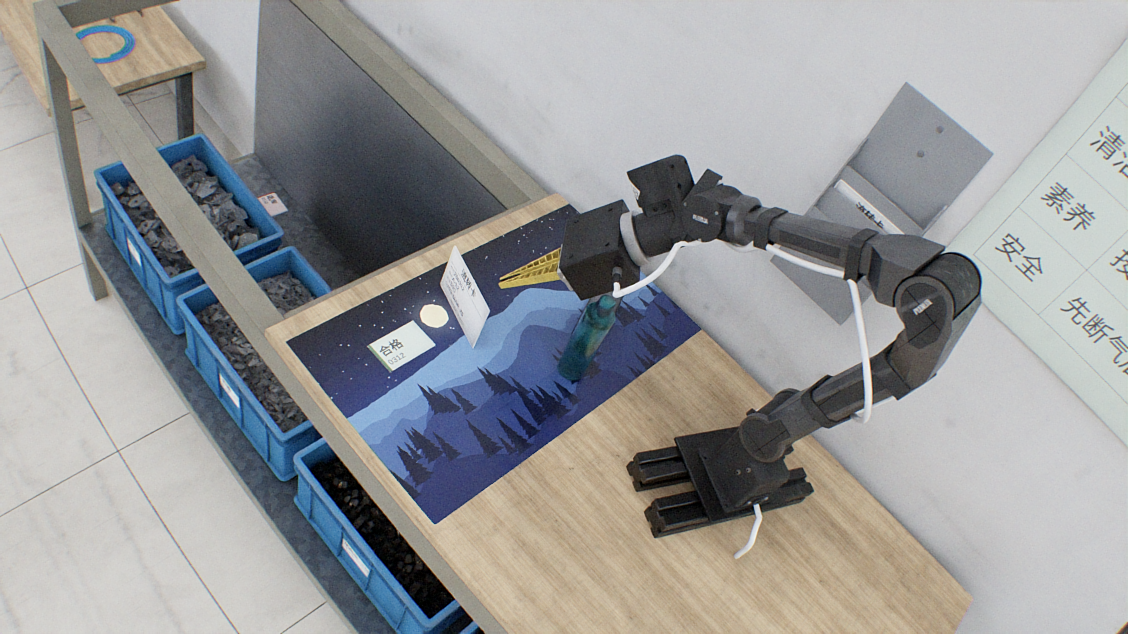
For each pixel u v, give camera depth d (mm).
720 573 965
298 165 1861
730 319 1215
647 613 901
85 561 1520
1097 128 719
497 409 1013
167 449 1743
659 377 1135
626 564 933
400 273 1103
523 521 927
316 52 1584
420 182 1519
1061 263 809
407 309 1067
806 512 1066
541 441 1004
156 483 1685
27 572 1456
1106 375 819
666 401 1112
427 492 910
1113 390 819
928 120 857
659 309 1220
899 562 1061
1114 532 888
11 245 1917
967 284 677
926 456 1061
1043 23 717
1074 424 879
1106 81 692
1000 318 893
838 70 911
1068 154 754
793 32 930
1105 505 885
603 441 1035
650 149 1177
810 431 849
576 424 1039
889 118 890
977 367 948
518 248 1206
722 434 1043
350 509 1381
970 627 1124
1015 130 791
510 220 1241
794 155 1009
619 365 1124
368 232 1753
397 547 1365
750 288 1161
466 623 1444
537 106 1305
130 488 1655
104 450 1685
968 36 782
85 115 2289
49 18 1234
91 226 1709
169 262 1572
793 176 1025
